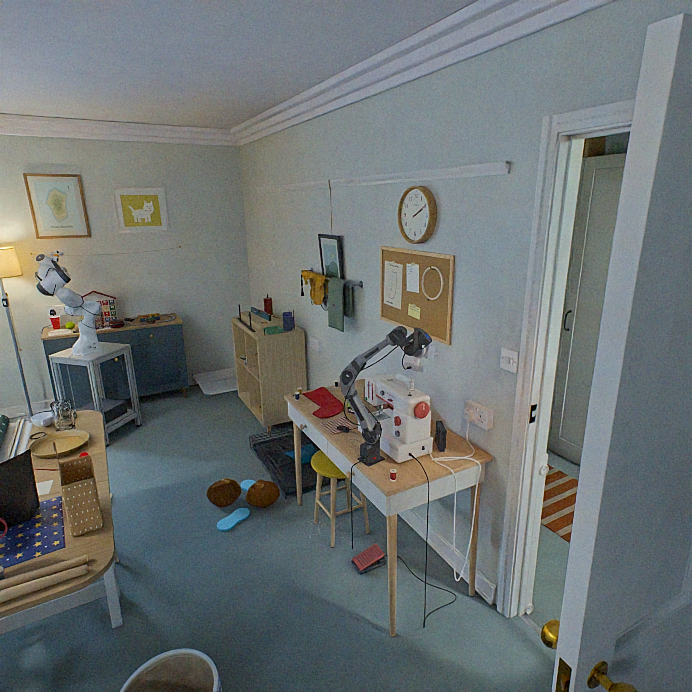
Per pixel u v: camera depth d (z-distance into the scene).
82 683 1.903
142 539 2.687
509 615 2.152
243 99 3.200
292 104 3.161
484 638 2.055
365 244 2.781
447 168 2.037
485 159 1.874
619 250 0.639
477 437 2.158
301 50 2.191
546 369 1.824
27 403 4.124
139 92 2.986
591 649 0.824
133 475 3.317
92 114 3.711
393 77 2.281
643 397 0.706
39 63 2.383
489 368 2.023
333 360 3.420
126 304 4.490
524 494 1.975
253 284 4.889
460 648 2.011
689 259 0.694
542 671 1.916
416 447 2.027
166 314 4.639
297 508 2.926
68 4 1.688
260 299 4.753
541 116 1.628
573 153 1.605
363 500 2.633
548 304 1.755
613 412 0.681
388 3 1.693
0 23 1.869
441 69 2.019
